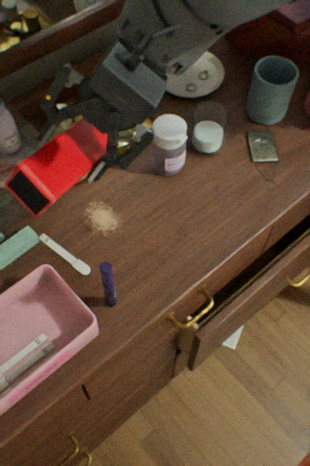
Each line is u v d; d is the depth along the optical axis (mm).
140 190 810
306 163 847
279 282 1080
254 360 1520
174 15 490
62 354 629
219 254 753
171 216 786
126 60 470
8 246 726
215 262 746
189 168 836
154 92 479
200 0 454
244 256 897
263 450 1390
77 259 743
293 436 1410
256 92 840
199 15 468
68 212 785
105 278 618
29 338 675
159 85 489
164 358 1037
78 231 768
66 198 799
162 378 1191
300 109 912
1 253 720
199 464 1367
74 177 592
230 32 984
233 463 1371
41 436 782
